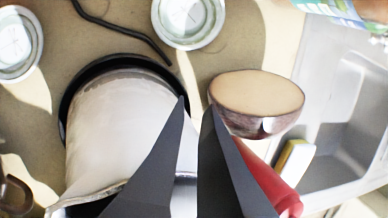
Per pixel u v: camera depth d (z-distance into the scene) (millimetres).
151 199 71
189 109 342
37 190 327
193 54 337
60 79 284
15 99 268
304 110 461
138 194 71
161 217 64
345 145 837
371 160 725
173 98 258
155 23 280
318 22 392
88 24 272
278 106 287
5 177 250
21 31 233
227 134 108
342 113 794
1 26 217
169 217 65
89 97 233
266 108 284
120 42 296
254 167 331
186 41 312
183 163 150
